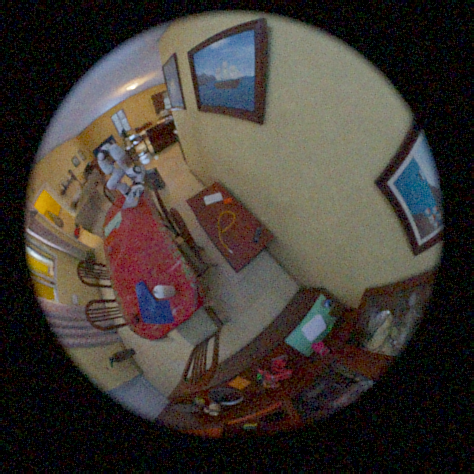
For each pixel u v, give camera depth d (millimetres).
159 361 742
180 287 689
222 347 981
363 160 226
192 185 2144
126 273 699
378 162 168
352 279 521
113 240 833
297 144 446
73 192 1083
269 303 1250
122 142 3388
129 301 593
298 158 495
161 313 587
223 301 1279
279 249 1260
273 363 515
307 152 432
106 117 1703
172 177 2299
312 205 598
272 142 552
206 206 1260
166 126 2518
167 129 2619
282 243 1135
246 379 451
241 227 1142
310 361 444
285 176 644
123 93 1091
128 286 651
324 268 765
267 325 1115
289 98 293
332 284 747
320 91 174
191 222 1778
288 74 191
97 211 1160
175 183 2200
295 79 196
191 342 693
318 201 546
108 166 597
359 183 292
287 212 824
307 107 272
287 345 613
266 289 1335
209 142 1050
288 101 308
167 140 2909
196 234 1688
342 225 473
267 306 1233
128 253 781
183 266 751
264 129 526
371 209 283
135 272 712
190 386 195
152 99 2865
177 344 955
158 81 1843
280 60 143
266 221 1151
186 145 1597
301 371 394
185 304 635
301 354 538
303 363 475
